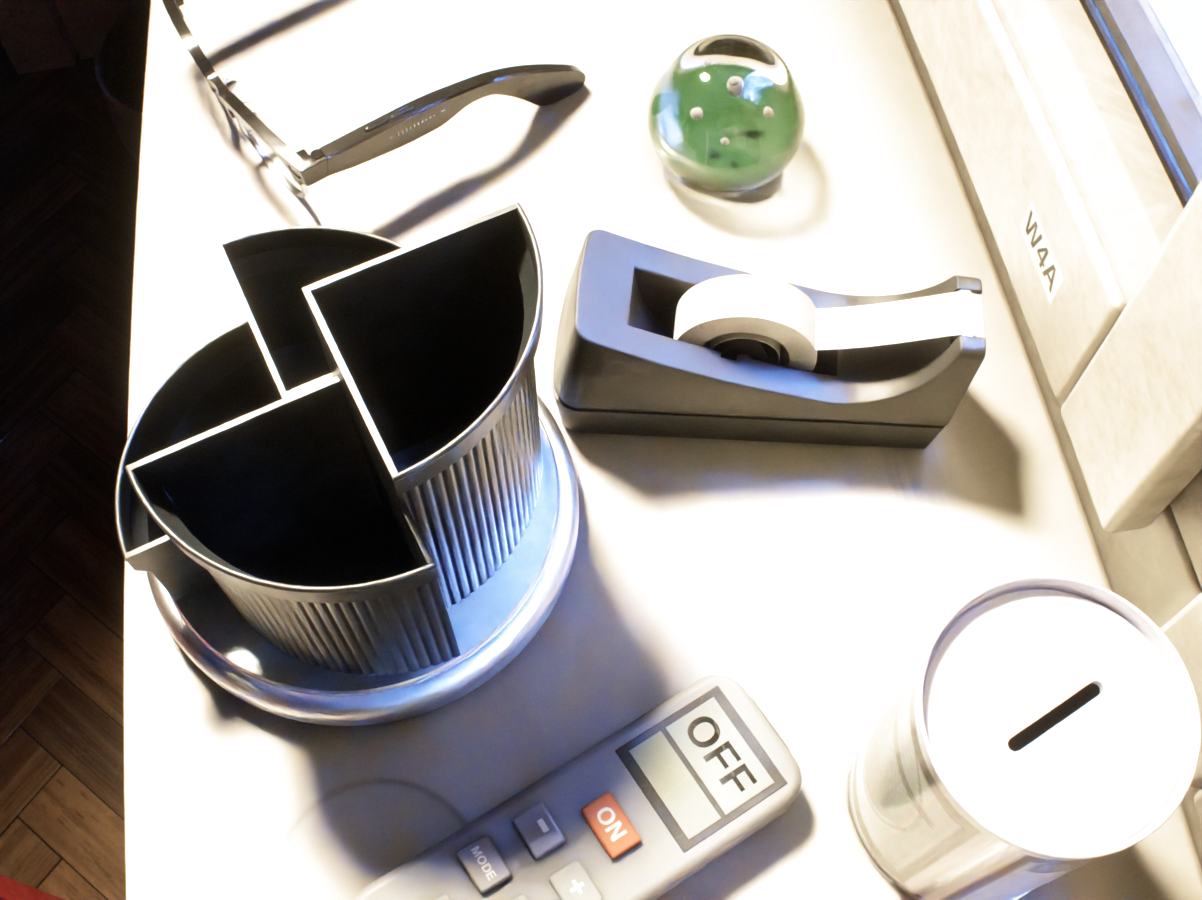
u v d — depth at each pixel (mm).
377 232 544
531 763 435
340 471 419
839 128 578
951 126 516
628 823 404
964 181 567
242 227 544
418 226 546
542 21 608
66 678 1292
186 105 579
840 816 428
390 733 439
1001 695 344
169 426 437
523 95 560
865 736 424
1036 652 350
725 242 544
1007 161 467
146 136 570
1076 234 419
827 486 489
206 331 518
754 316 449
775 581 469
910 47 608
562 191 556
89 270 1543
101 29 1682
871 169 566
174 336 517
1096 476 429
